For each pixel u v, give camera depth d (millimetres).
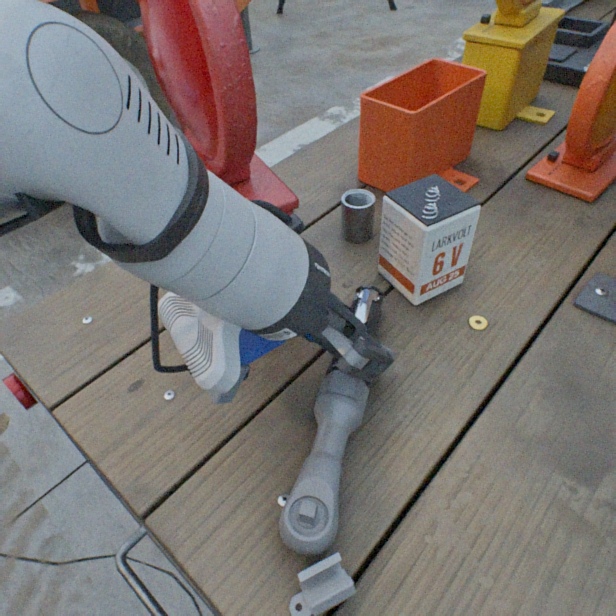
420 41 2956
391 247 485
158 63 364
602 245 571
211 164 409
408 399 418
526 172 660
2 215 201
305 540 307
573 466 369
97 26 1592
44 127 160
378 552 361
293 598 314
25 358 471
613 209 592
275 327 315
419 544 336
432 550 332
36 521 1018
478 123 755
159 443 400
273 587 321
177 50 330
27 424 1187
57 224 1782
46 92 157
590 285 496
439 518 347
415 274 466
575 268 522
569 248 546
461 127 635
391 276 508
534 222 582
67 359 467
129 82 193
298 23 3328
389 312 490
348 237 569
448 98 577
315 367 446
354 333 374
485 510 349
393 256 489
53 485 1073
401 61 2742
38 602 912
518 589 314
